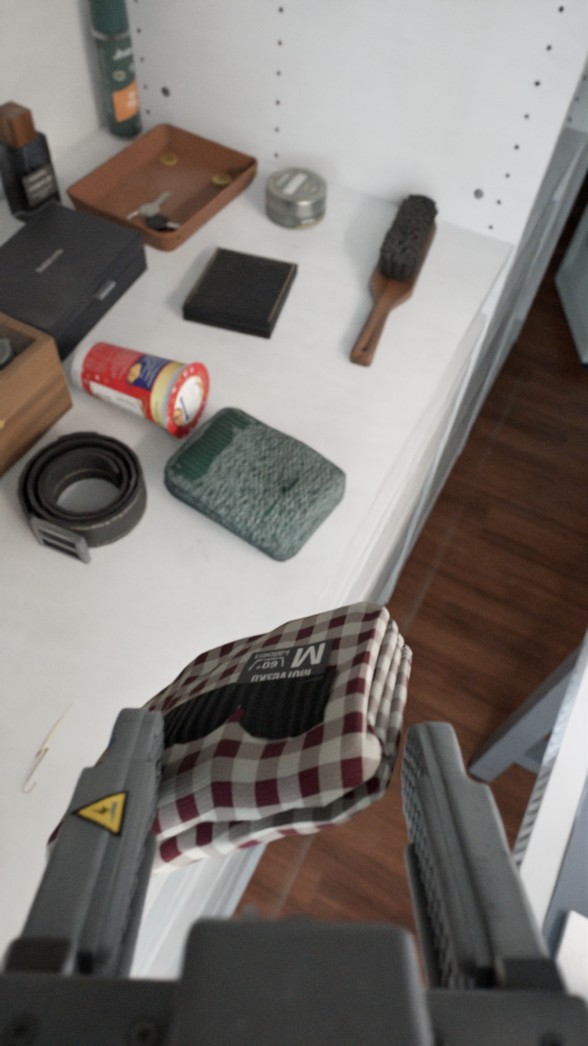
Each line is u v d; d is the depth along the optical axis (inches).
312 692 7.83
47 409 24.86
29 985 4.29
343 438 26.06
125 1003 4.23
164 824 7.52
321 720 7.36
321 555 23.27
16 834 18.23
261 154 35.73
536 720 43.62
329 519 24.07
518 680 60.55
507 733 46.99
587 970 21.88
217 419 24.18
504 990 4.80
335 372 27.90
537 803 25.71
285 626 9.65
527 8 26.05
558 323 86.02
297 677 8.23
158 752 7.46
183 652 21.18
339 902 50.62
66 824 5.91
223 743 7.58
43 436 25.39
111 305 29.11
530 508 70.58
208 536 23.45
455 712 58.72
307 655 8.61
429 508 66.08
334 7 29.06
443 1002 4.35
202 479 22.94
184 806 7.45
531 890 23.48
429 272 31.61
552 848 24.23
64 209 29.79
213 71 33.60
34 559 22.64
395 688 8.42
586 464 74.07
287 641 9.20
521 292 55.45
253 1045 3.26
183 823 7.48
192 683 9.67
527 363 81.92
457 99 29.50
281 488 22.67
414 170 32.64
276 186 32.13
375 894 51.02
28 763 19.20
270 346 28.51
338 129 32.87
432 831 6.14
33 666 20.70
